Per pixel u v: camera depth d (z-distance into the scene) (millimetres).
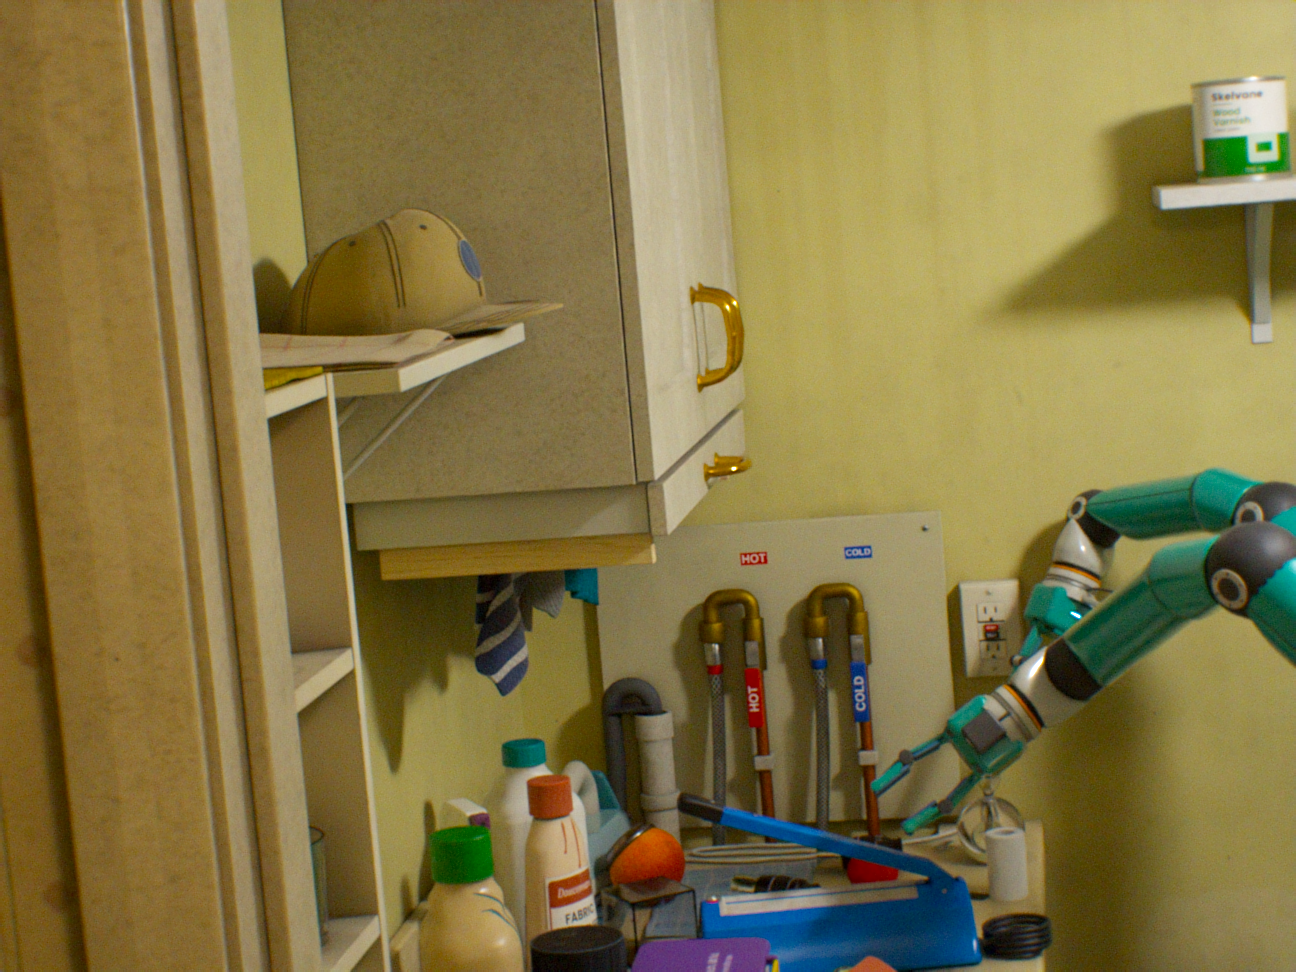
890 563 3391
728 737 3450
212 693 1177
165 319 1158
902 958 2839
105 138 1140
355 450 2652
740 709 3443
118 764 1169
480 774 3238
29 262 1146
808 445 3403
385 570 2715
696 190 3084
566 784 2765
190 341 1177
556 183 2589
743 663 3435
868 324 3372
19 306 1150
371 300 2395
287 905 1225
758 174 3369
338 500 2006
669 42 2918
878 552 3392
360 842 2037
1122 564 3363
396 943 2749
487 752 3284
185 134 1185
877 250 3359
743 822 2843
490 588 2804
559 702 3493
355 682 2022
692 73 3102
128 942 1179
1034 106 3309
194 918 1178
